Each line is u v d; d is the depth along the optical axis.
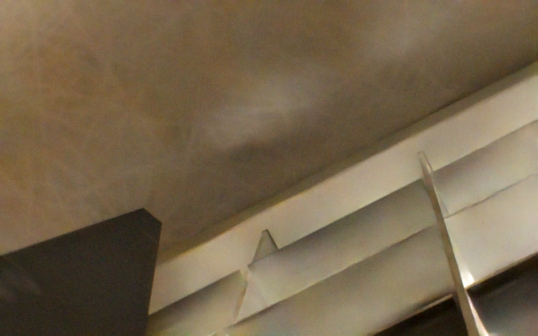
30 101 0.142
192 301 0.116
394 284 0.095
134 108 0.142
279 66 0.140
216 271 0.136
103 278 0.057
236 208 0.145
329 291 0.095
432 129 0.132
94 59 0.140
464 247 0.094
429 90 0.141
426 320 0.074
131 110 0.142
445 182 0.113
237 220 0.138
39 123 0.142
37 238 0.146
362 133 0.142
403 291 0.095
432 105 0.141
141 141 0.143
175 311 0.116
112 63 0.141
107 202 0.145
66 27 0.140
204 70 0.141
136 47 0.140
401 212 0.114
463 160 0.112
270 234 0.136
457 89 0.141
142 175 0.144
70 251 0.057
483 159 0.112
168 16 0.139
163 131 0.142
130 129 0.142
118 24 0.139
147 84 0.141
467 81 0.140
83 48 0.140
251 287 0.113
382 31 0.139
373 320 0.095
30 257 0.052
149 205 0.145
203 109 0.142
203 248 0.135
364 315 0.095
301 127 0.142
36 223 0.145
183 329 0.117
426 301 0.095
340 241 0.114
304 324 0.096
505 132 0.132
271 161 0.143
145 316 0.057
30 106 0.142
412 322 0.074
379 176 0.133
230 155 0.143
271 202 0.137
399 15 0.139
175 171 0.144
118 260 0.061
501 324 0.074
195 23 0.139
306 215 0.134
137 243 0.065
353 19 0.139
